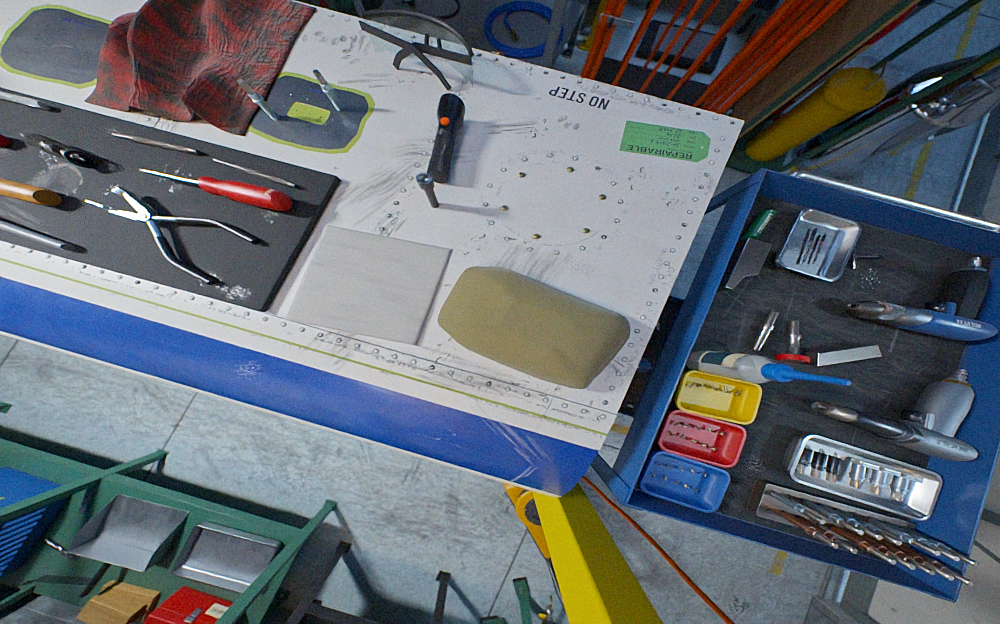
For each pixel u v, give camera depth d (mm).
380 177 296
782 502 301
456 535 1040
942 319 308
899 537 288
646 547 1044
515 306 238
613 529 1049
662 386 316
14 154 284
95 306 282
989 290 350
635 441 315
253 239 269
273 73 304
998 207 1080
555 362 234
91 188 281
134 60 274
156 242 263
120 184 282
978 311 350
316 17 315
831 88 847
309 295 279
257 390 288
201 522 868
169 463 1054
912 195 1200
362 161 297
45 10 312
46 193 266
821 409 317
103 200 280
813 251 355
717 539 1050
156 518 866
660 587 1030
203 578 833
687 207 296
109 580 849
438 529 1042
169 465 1053
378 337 274
